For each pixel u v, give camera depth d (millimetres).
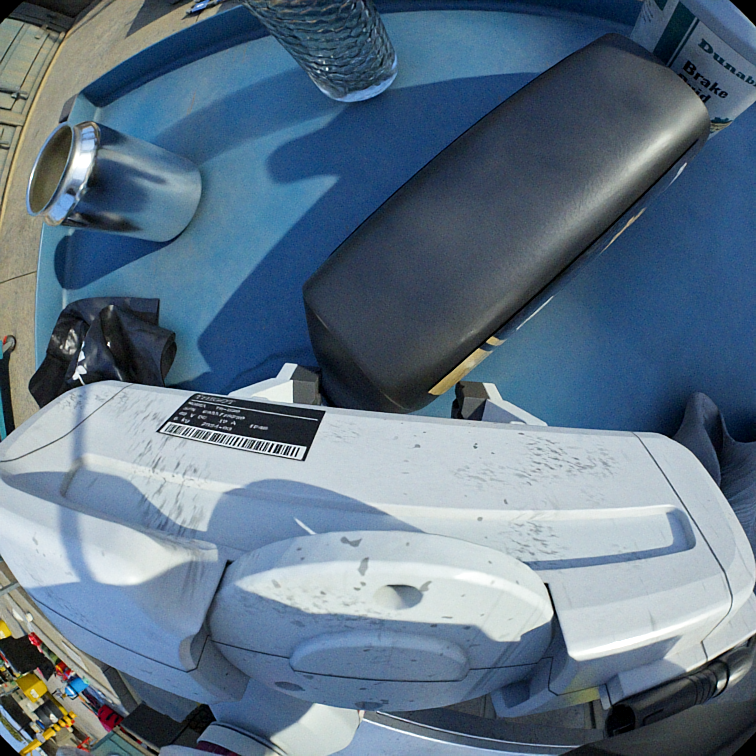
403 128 206
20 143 1572
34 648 2867
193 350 262
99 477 71
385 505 74
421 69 196
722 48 50
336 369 145
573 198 97
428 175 112
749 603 52
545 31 168
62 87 1399
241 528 67
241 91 227
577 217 99
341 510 75
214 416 95
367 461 86
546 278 108
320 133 218
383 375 120
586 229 100
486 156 104
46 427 73
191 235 251
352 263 120
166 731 852
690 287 176
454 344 115
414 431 98
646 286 184
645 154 88
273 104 223
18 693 4214
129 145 165
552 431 104
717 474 148
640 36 92
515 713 56
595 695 54
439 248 111
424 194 111
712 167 155
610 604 50
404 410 132
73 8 1233
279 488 75
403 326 116
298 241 232
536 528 73
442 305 112
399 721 296
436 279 112
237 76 226
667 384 188
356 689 58
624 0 117
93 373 228
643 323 188
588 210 98
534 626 51
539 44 172
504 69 183
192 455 80
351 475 81
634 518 74
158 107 247
